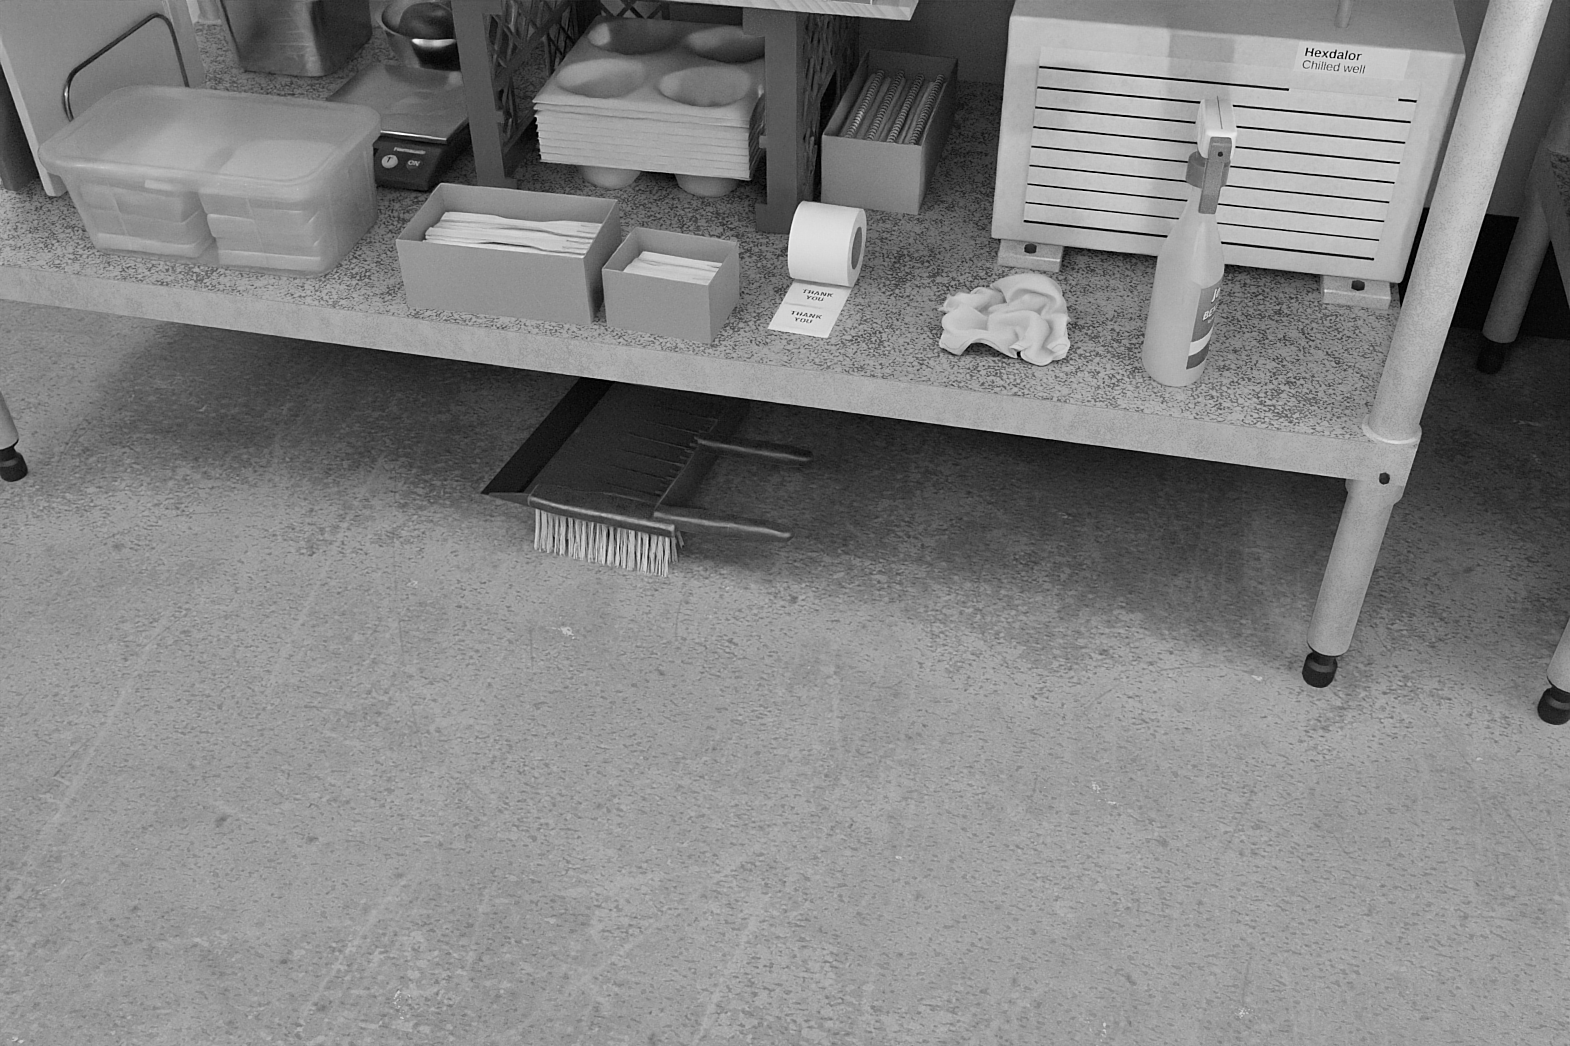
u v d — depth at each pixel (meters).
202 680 1.468
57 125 1.566
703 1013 1.193
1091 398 1.315
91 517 1.655
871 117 1.620
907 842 1.318
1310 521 1.641
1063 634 1.512
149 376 1.857
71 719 1.431
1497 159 1.105
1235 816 1.338
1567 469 1.708
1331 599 1.383
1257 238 1.425
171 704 1.445
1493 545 1.610
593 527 1.585
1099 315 1.415
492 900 1.274
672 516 1.546
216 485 1.696
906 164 1.527
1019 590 1.560
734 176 1.539
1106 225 1.451
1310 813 1.340
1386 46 1.299
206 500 1.676
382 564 1.595
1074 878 1.289
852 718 1.428
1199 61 1.339
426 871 1.297
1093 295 1.441
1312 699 1.444
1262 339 1.383
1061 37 1.354
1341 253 1.414
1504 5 1.038
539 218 1.471
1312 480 1.695
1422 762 1.384
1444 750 1.395
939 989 1.208
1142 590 1.560
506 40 1.772
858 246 1.459
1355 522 1.324
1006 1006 1.196
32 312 1.968
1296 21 1.340
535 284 1.387
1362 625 1.520
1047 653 1.492
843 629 1.518
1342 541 1.345
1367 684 1.458
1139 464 1.718
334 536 1.629
